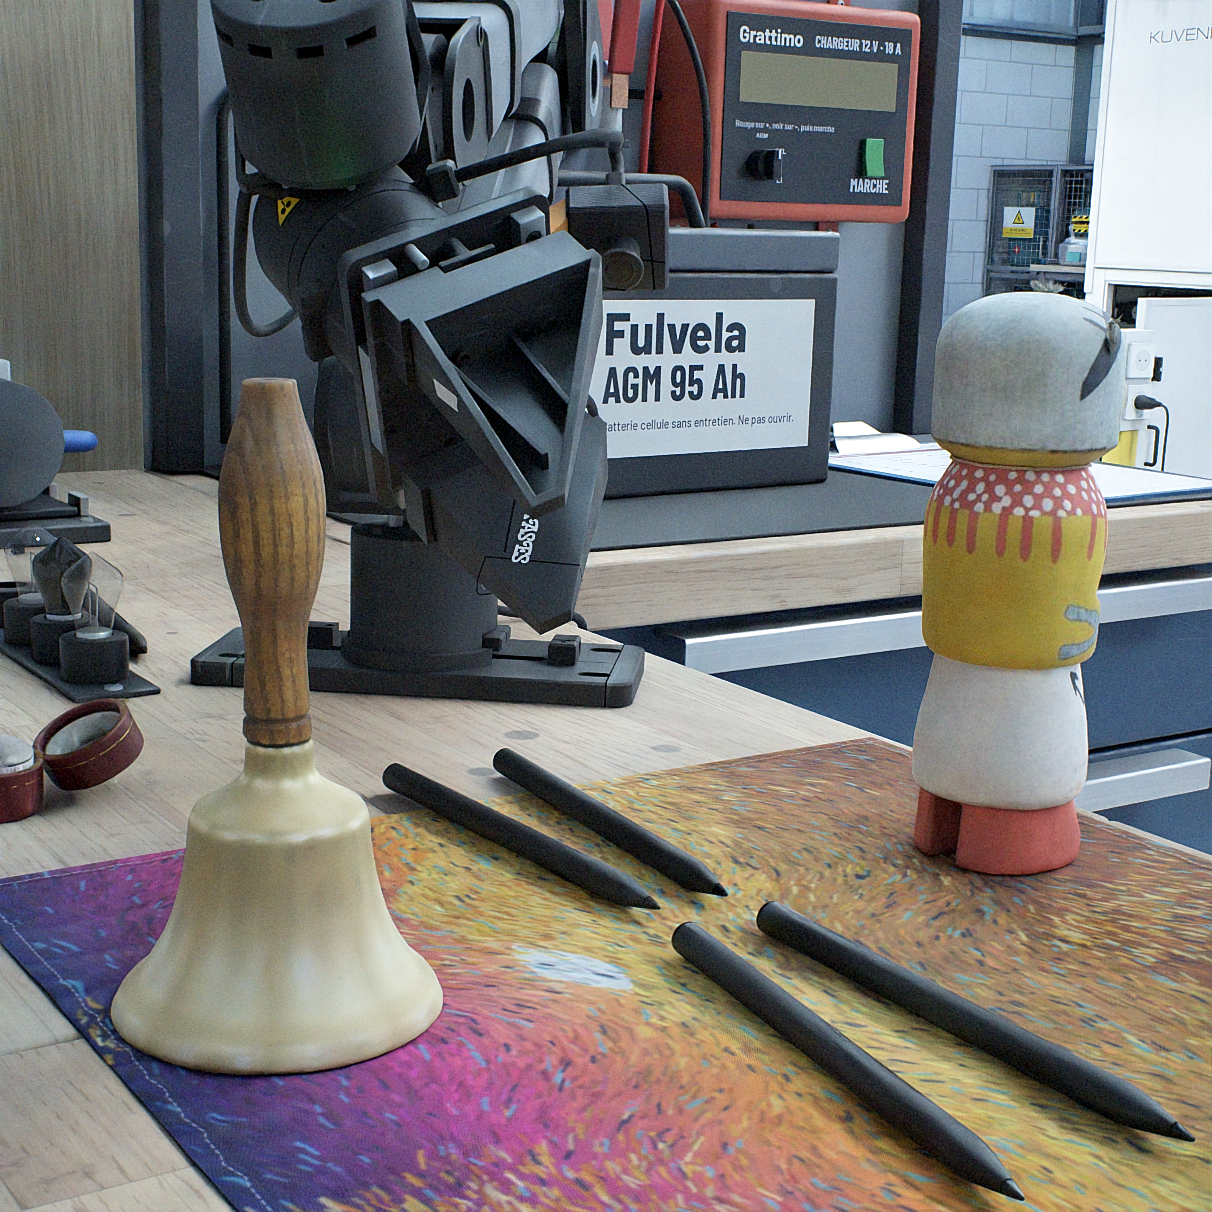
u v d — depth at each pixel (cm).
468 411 56.1
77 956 51.9
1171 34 655.3
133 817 63.9
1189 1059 47.6
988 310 58.0
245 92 61.9
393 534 81.5
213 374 146.7
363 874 47.4
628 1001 49.9
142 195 141.5
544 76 92.8
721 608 118.8
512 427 56.4
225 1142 41.9
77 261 162.8
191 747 72.3
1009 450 57.6
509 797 67.0
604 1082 45.3
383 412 61.4
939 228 180.2
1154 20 660.8
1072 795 60.4
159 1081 44.7
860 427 170.2
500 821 61.4
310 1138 42.2
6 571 105.0
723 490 142.3
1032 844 60.3
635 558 114.8
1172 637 147.3
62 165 160.7
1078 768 60.3
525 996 50.1
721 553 118.1
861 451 165.5
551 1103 44.1
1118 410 58.4
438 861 60.2
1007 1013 49.9
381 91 62.1
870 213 168.5
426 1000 48.0
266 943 45.9
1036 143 1419.0
